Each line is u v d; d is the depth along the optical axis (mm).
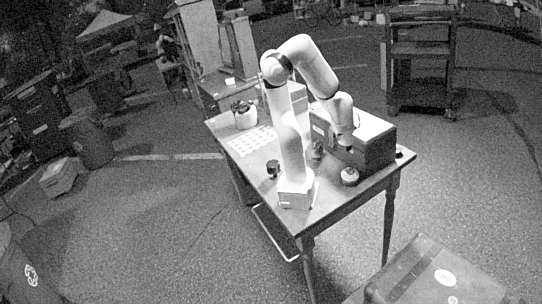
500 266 1177
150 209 2334
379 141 895
